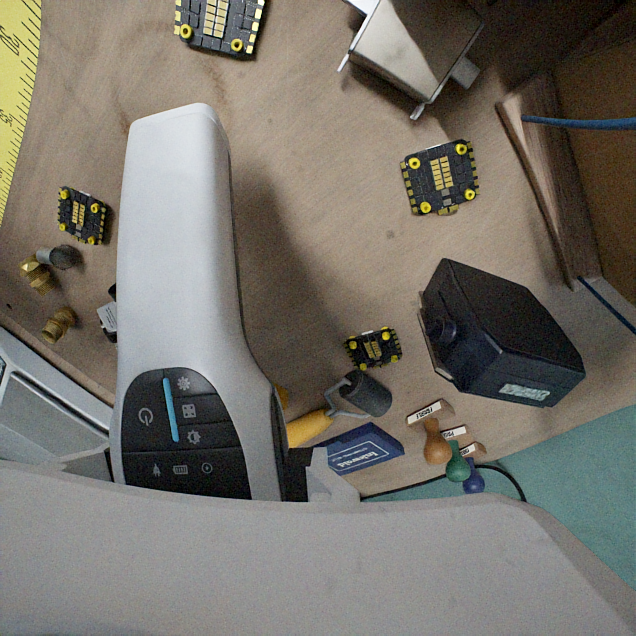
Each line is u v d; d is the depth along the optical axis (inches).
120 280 3.98
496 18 4.90
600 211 5.71
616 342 10.21
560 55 5.01
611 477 12.07
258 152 7.26
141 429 3.79
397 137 6.77
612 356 10.72
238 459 3.72
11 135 6.84
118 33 5.41
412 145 6.85
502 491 15.63
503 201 7.44
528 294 8.36
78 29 5.41
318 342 11.37
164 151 4.21
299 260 9.24
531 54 5.18
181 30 5.07
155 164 4.18
